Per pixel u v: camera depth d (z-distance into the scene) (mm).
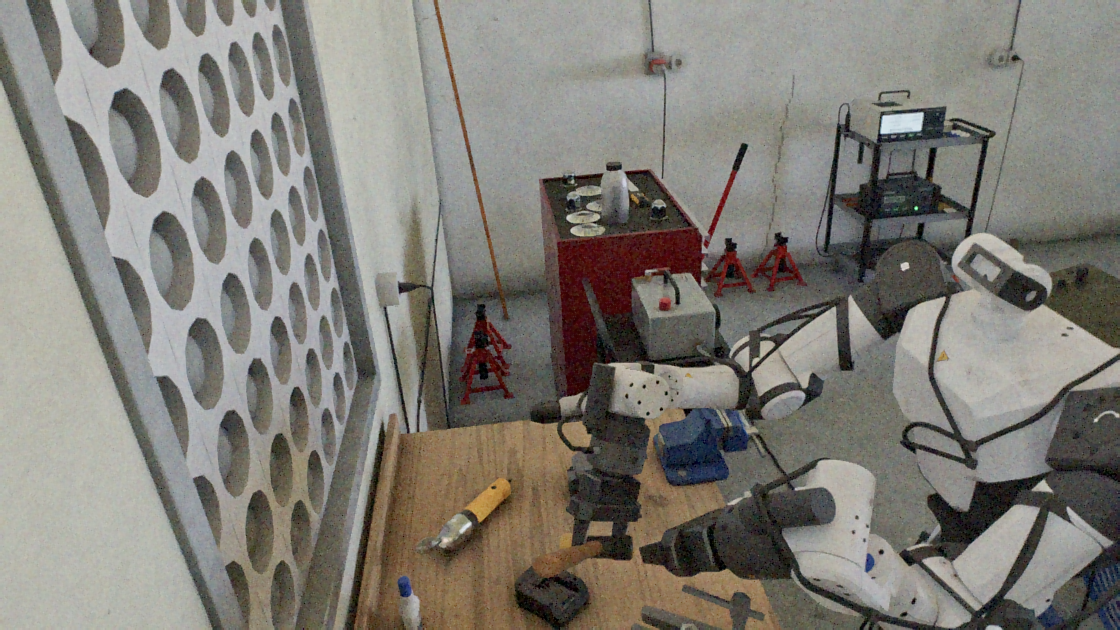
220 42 975
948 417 938
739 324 3918
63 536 489
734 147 4156
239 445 934
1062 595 2241
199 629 674
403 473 1612
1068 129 4316
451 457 1652
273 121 1238
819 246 4490
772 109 4081
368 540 1350
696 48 3893
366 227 1762
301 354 1213
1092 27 4055
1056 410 851
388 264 2045
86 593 507
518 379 3567
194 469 770
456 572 1348
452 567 1360
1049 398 846
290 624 1024
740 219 4356
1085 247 4523
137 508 589
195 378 817
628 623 1225
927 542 1213
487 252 4283
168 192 775
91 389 542
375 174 1976
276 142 1213
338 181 1443
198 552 664
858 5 3877
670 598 1265
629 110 4003
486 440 1700
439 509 1502
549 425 1738
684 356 2037
